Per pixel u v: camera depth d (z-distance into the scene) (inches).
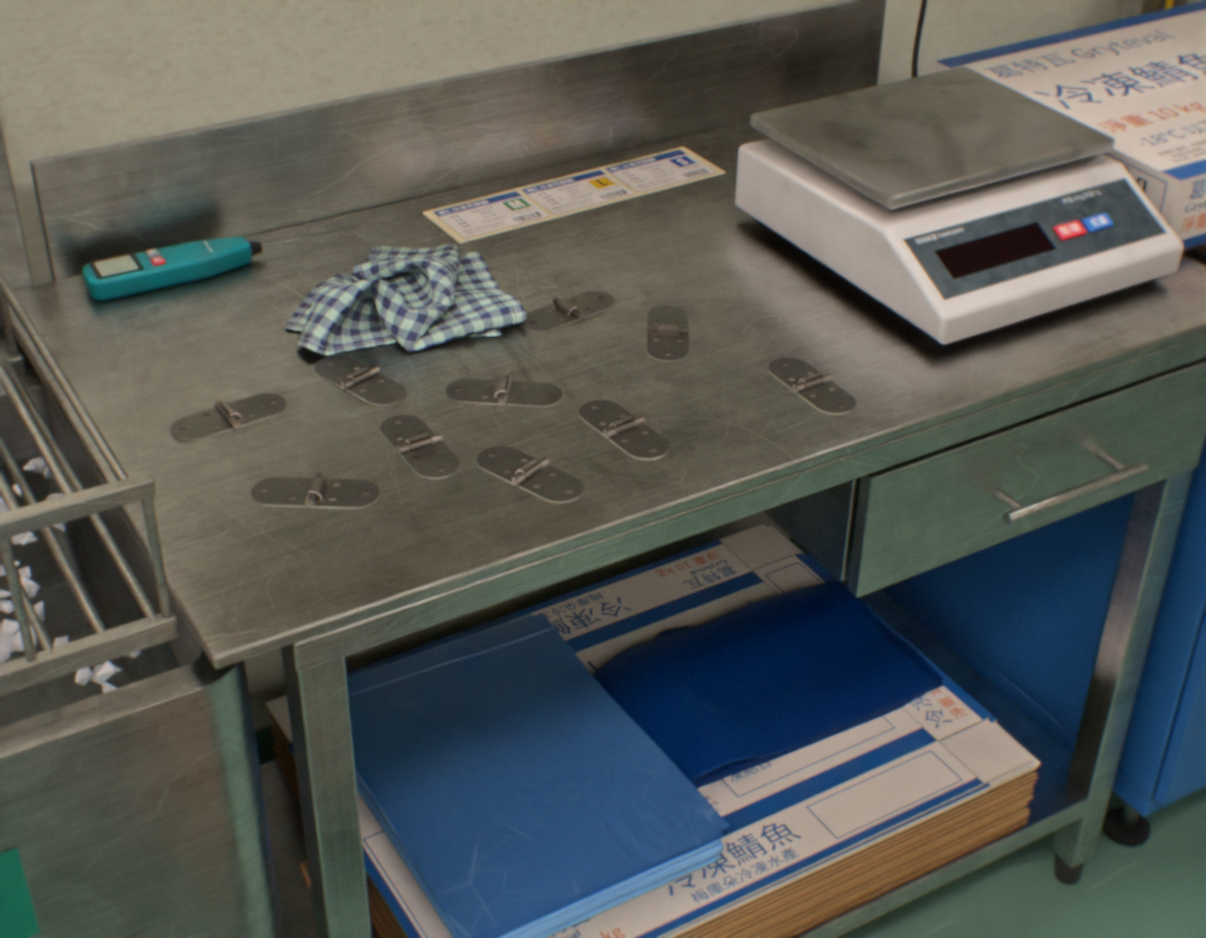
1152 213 64.20
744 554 87.14
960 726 76.57
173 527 50.88
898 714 77.19
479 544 50.31
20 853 46.93
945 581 88.05
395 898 67.92
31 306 62.17
